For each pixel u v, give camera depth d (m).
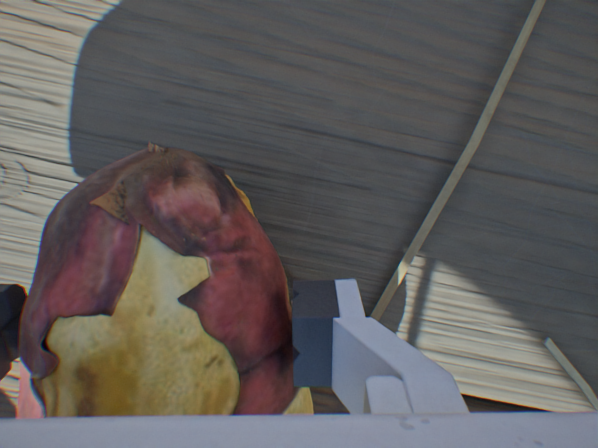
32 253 0.133
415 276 0.133
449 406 0.059
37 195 0.131
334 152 0.129
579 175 0.129
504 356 0.136
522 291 0.134
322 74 0.126
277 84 0.126
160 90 0.127
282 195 0.130
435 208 0.127
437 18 0.124
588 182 0.130
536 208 0.131
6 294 0.092
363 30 0.125
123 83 0.127
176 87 0.127
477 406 0.143
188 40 0.125
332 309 0.083
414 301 0.134
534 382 0.137
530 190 0.130
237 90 0.127
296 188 0.130
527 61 0.125
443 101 0.127
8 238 0.132
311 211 0.131
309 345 0.084
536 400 0.138
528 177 0.130
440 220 0.131
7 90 0.127
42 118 0.128
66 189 0.130
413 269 0.133
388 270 0.133
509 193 0.130
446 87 0.126
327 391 0.138
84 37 0.125
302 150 0.129
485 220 0.131
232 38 0.125
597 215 0.131
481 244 0.132
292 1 0.124
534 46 0.125
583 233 0.132
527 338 0.136
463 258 0.133
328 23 0.124
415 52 0.125
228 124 0.128
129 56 0.126
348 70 0.126
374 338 0.074
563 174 0.129
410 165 0.129
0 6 0.124
